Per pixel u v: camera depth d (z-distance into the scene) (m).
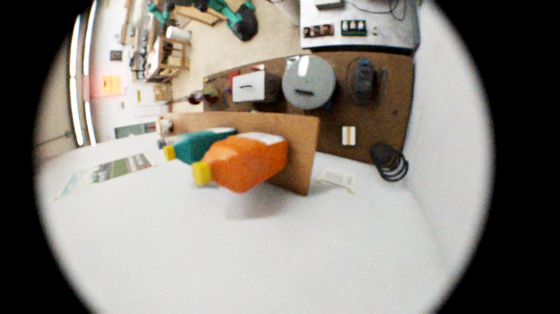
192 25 2.674
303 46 0.739
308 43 0.715
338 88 0.705
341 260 0.206
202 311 0.122
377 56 0.518
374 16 0.434
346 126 0.739
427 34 0.248
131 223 0.243
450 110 0.205
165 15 1.092
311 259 0.216
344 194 0.424
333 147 0.819
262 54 1.840
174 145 0.377
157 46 2.265
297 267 0.202
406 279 0.133
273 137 0.373
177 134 0.885
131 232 0.220
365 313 0.108
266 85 0.794
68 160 0.507
